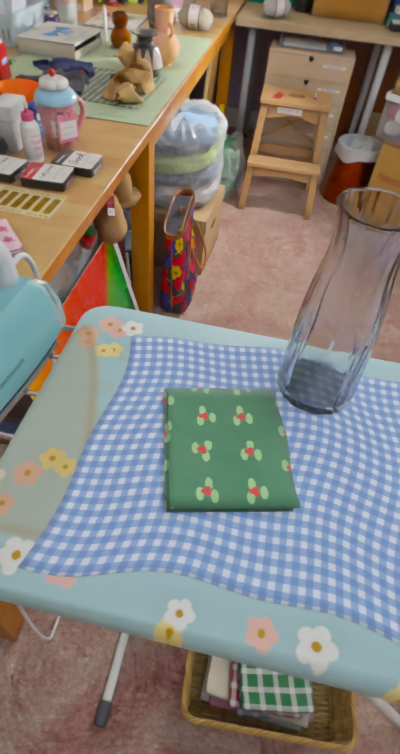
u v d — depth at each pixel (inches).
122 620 13.56
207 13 76.46
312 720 40.04
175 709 40.84
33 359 19.57
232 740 39.67
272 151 101.41
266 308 77.74
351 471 17.20
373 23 94.02
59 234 35.34
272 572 14.60
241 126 106.64
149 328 21.58
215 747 39.29
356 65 112.52
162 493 16.15
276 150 101.11
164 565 14.53
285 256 88.24
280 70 93.06
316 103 87.66
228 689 39.53
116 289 61.06
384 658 13.21
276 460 16.79
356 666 13.03
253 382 19.78
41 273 32.07
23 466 16.50
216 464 16.56
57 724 39.62
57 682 41.59
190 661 38.91
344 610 13.98
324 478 16.94
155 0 62.47
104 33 69.92
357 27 90.85
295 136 101.31
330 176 101.78
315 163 93.41
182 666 43.04
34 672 41.97
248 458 16.80
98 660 42.92
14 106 41.72
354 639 13.49
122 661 42.99
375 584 14.54
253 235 92.36
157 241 74.99
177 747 39.12
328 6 93.57
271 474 16.39
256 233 92.93
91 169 41.04
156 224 77.51
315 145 91.45
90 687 41.50
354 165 96.91
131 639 44.24
